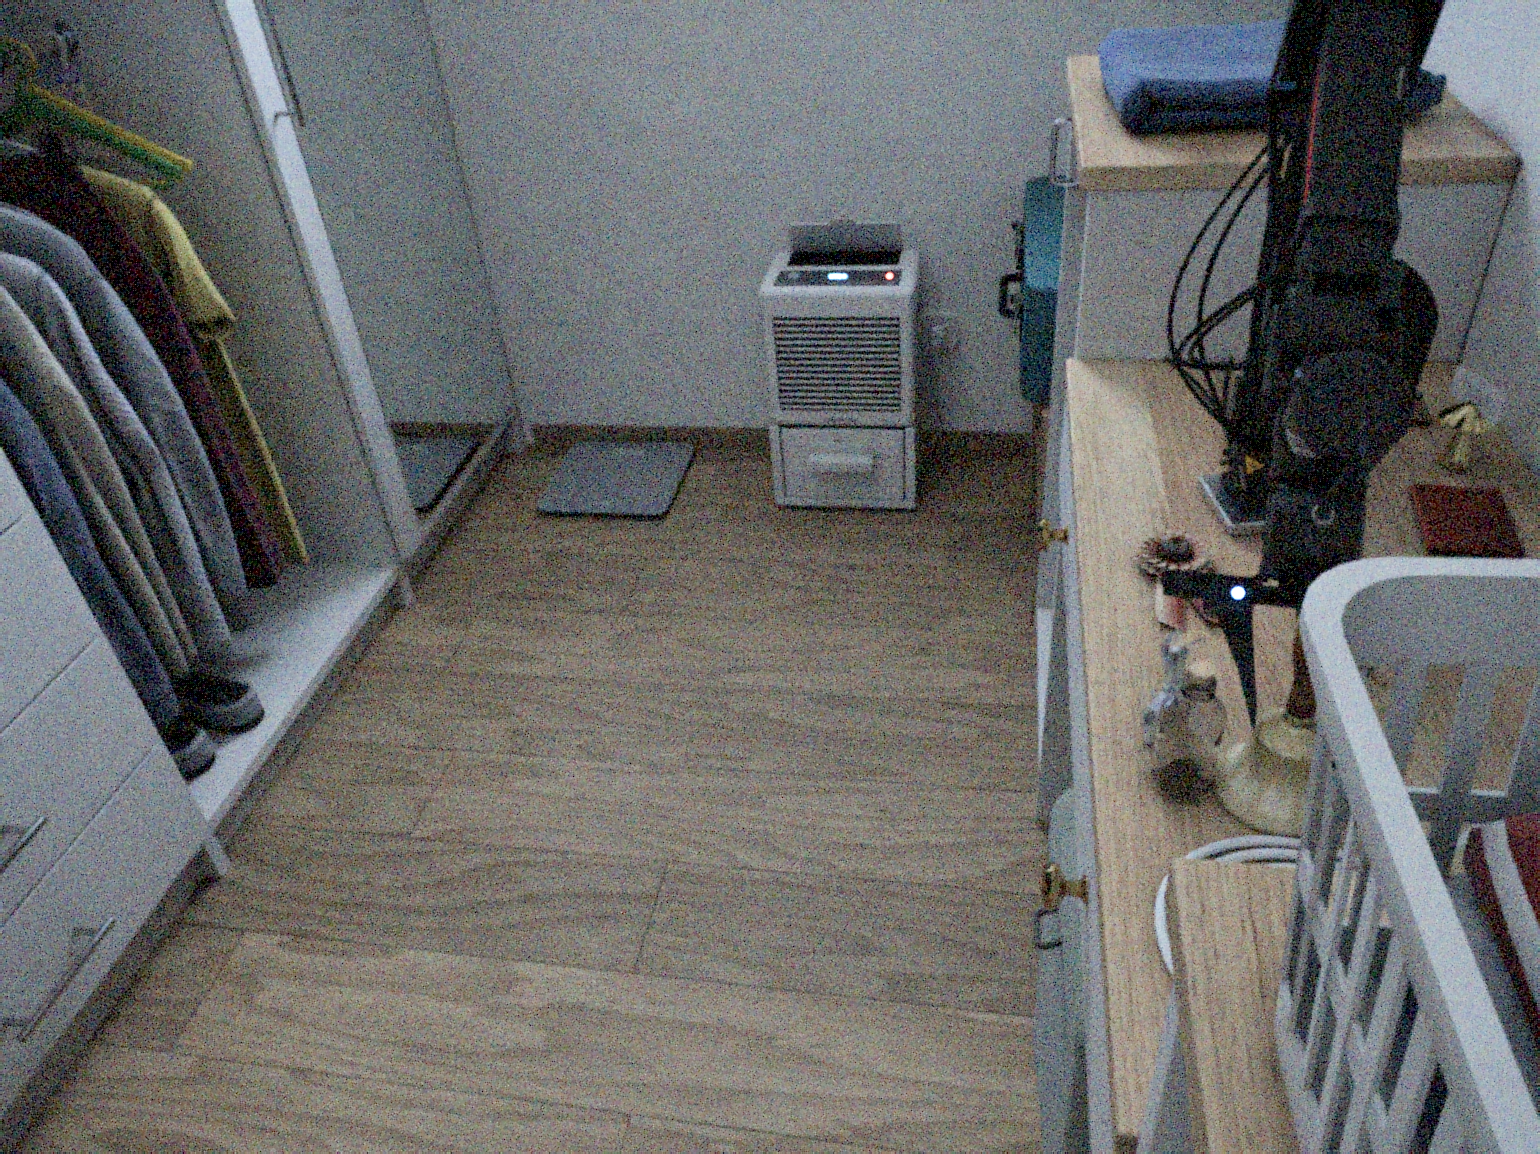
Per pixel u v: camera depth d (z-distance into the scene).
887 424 2.284
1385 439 0.633
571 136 2.308
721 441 2.671
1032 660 2.003
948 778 1.795
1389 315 0.713
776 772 1.834
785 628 2.128
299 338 1.946
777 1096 1.397
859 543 2.332
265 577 1.879
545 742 1.932
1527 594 0.310
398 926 1.647
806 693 1.980
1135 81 1.186
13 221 1.447
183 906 1.708
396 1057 1.479
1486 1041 0.204
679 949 1.578
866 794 1.781
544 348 2.613
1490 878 0.295
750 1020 1.482
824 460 2.324
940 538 2.324
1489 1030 0.206
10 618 1.324
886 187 2.260
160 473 1.576
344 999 1.556
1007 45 2.069
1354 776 0.261
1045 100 2.113
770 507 2.467
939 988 1.498
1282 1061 0.373
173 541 1.651
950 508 2.409
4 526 1.311
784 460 2.376
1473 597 0.313
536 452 2.745
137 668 1.585
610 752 1.900
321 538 2.214
